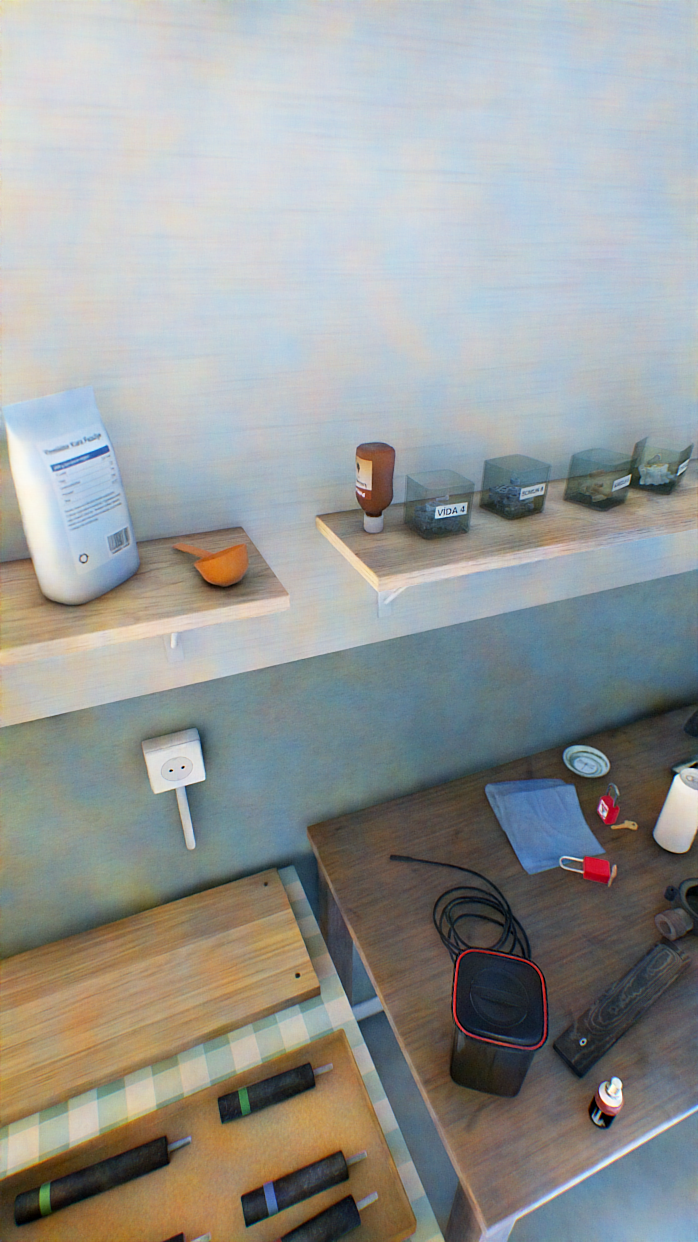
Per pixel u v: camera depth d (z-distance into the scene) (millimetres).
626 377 1004
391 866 1147
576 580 1195
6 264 636
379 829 1219
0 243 626
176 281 700
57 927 1124
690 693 1560
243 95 642
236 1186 833
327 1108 908
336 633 1036
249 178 679
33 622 652
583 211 840
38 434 601
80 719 931
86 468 644
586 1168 773
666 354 1011
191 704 994
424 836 1205
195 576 742
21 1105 888
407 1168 851
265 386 794
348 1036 993
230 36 615
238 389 783
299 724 1105
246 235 704
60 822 1011
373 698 1143
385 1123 895
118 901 1151
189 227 680
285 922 1127
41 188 617
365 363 829
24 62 570
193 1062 961
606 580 1228
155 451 782
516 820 1209
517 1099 835
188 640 935
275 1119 896
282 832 1231
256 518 879
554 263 861
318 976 1074
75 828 1029
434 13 669
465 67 705
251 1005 1005
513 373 921
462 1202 831
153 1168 835
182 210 670
